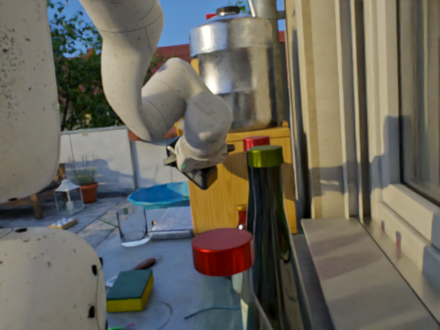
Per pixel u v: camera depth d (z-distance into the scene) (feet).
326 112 2.966
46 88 0.675
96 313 0.646
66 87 35.306
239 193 3.223
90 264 0.663
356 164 2.982
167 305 2.303
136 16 1.396
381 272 2.107
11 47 0.615
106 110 42.128
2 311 0.541
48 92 0.680
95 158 17.853
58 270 0.600
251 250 0.716
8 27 0.616
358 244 2.513
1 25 0.608
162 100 1.825
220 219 3.282
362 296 1.886
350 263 2.253
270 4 4.243
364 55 2.833
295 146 4.570
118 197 17.572
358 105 2.930
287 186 3.167
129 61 1.531
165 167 17.551
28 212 16.473
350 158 2.987
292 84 4.277
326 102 2.953
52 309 0.566
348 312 1.763
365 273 2.114
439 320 1.633
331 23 2.850
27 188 0.654
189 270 2.760
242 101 3.169
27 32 0.647
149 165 17.620
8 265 0.579
